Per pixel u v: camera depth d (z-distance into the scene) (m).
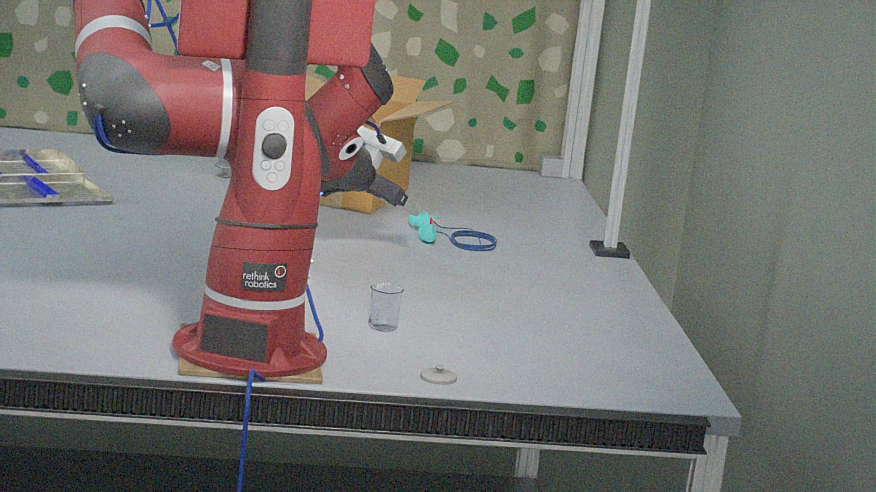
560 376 2.887
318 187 2.780
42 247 3.197
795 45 3.606
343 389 2.740
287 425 2.711
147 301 3.001
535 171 4.036
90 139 3.885
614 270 3.429
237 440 4.313
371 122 3.245
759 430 3.642
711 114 4.130
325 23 2.725
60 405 2.671
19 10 3.856
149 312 2.955
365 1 2.730
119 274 3.109
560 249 3.516
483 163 4.034
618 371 2.936
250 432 4.311
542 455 4.396
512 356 2.947
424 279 3.260
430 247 3.439
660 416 2.785
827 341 3.313
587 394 2.828
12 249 3.170
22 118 3.914
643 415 2.781
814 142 3.458
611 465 4.420
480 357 2.927
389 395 2.746
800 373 3.438
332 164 3.156
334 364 2.830
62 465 3.964
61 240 3.243
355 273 3.249
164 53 3.901
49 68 3.886
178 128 2.724
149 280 3.098
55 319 2.880
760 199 3.746
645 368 2.962
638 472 4.431
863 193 3.197
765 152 3.737
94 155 3.774
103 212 3.421
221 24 2.695
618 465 4.421
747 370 3.744
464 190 3.830
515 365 2.911
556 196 3.864
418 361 2.881
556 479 4.415
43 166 3.658
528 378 2.864
